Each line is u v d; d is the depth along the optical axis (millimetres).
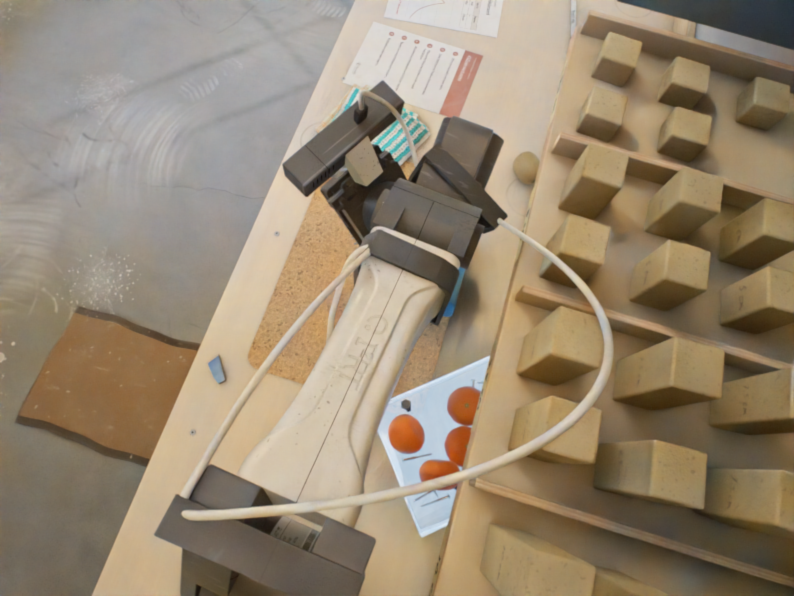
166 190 1771
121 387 1547
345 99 826
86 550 1409
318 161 425
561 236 332
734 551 315
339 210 473
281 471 244
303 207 769
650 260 346
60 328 1605
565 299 341
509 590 239
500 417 337
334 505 204
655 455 260
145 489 637
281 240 751
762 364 333
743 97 416
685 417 341
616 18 422
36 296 1635
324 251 743
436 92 843
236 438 661
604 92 393
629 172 395
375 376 278
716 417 333
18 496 1446
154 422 1518
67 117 1852
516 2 913
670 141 390
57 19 1996
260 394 680
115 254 1690
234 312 714
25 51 1941
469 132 389
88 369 1560
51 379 1547
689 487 255
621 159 345
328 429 258
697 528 319
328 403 265
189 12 2026
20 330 1598
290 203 770
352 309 299
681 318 363
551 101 846
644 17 913
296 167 422
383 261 318
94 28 1986
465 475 198
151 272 1674
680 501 253
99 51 1951
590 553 313
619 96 392
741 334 361
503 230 768
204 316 1633
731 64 424
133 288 1655
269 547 220
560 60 875
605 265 374
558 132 410
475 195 388
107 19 2002
